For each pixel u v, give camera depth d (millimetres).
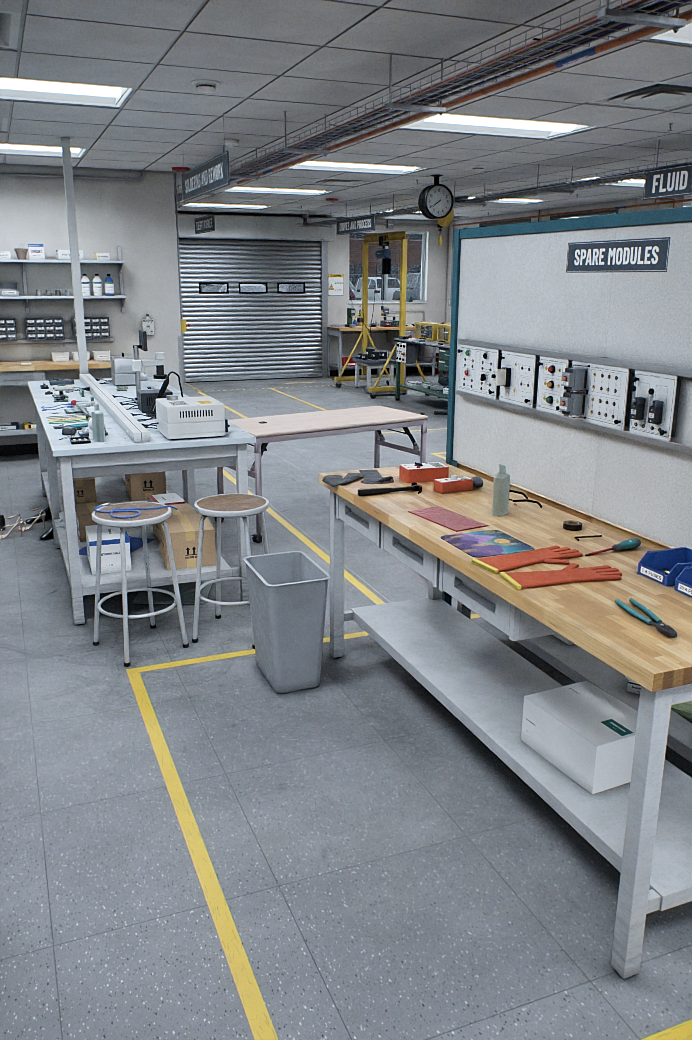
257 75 4243
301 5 3144
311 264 14289
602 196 10481
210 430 4267
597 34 2804
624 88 4503
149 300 8413
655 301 2610
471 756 3110
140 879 2470
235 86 4491
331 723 3336
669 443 2565
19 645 4029
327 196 10622
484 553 2632
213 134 6011
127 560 4434
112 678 3702
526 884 2455
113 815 2762
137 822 2727
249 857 2565
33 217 7844
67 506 4085
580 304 2945
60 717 3373
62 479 4045
